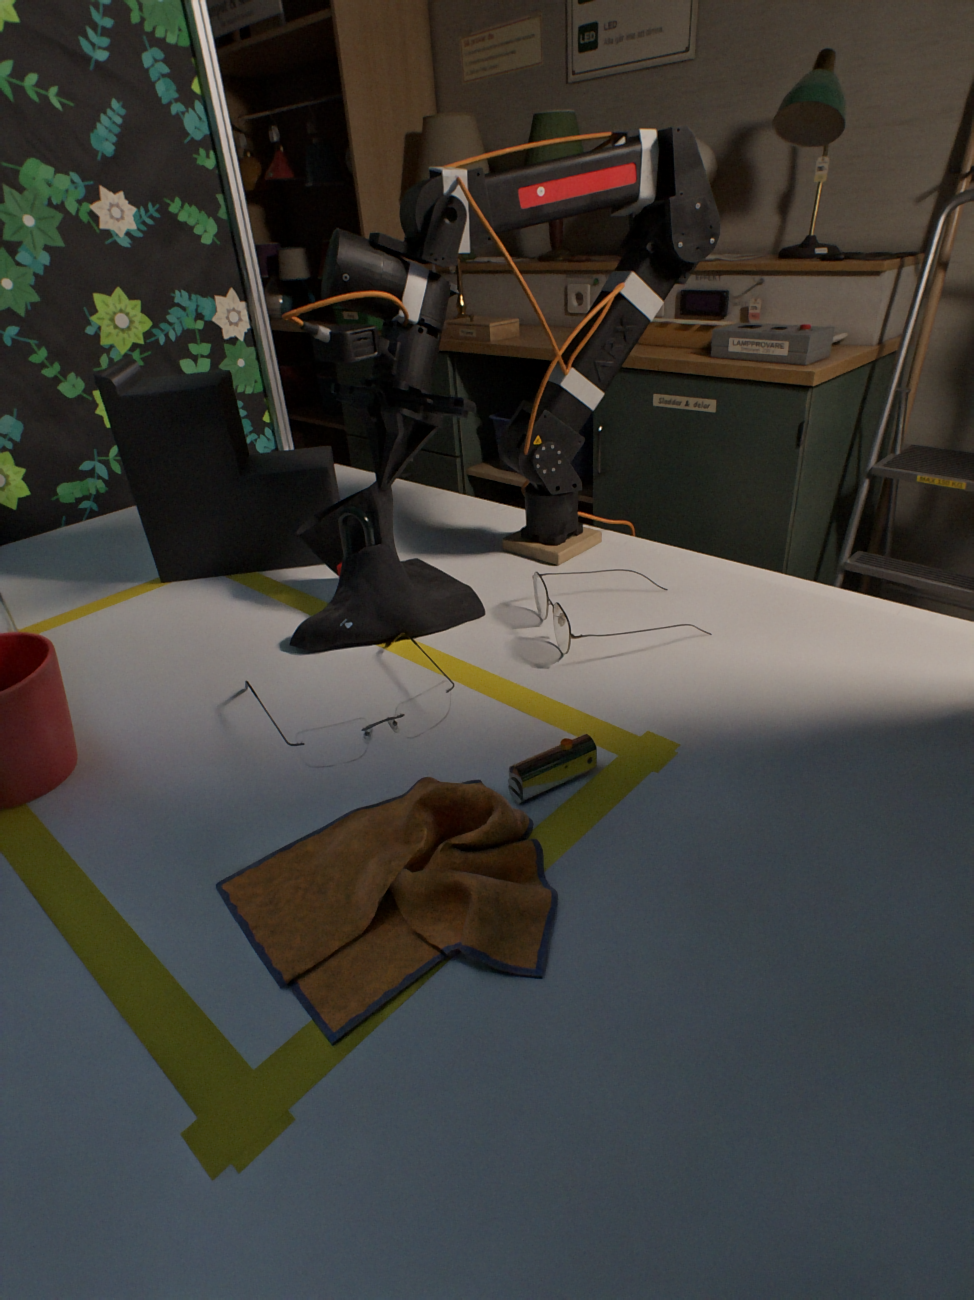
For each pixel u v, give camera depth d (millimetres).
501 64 2391
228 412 790
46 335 956
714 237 736
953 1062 338
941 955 386
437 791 437
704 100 2037
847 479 1908
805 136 1745
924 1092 328
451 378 2259
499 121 2484
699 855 455
